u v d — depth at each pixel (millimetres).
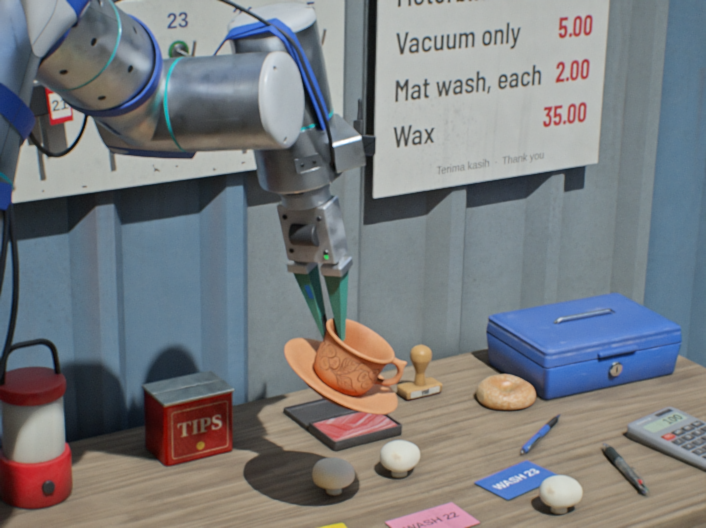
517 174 2331
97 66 1424
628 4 2393
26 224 1961
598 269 2524
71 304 2028
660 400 2214
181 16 1948
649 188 2499
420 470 1986
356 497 1912
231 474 1964
